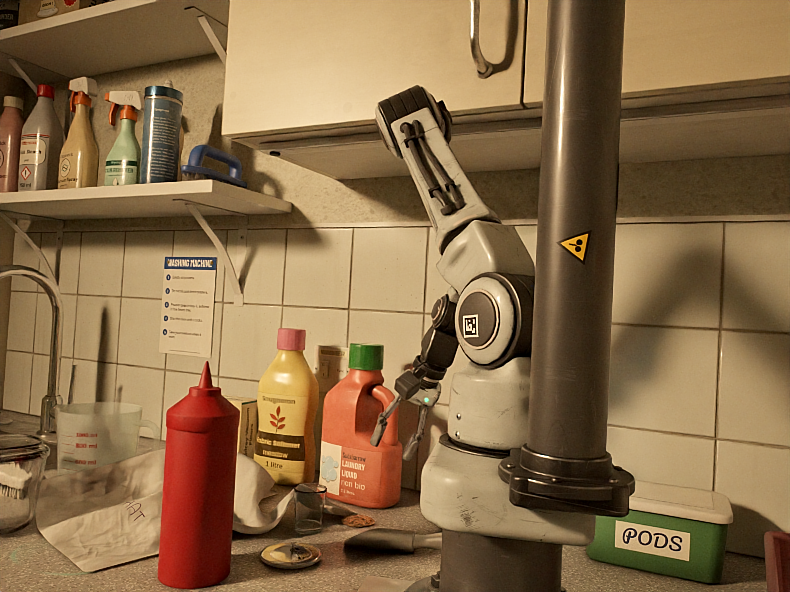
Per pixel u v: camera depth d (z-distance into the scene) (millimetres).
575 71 416
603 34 415
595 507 392
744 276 881
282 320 1241
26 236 1479
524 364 499
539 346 424
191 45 1322
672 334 919
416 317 1108
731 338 884
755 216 876
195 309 1342
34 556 740
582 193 411
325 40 849
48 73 1528
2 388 1632
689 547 765
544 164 431
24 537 795
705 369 897
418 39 785
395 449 995
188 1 1127
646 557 785
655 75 656
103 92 1520
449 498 428
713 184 907
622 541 796
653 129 786
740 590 749
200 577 680
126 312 1442
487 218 567
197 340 1335
